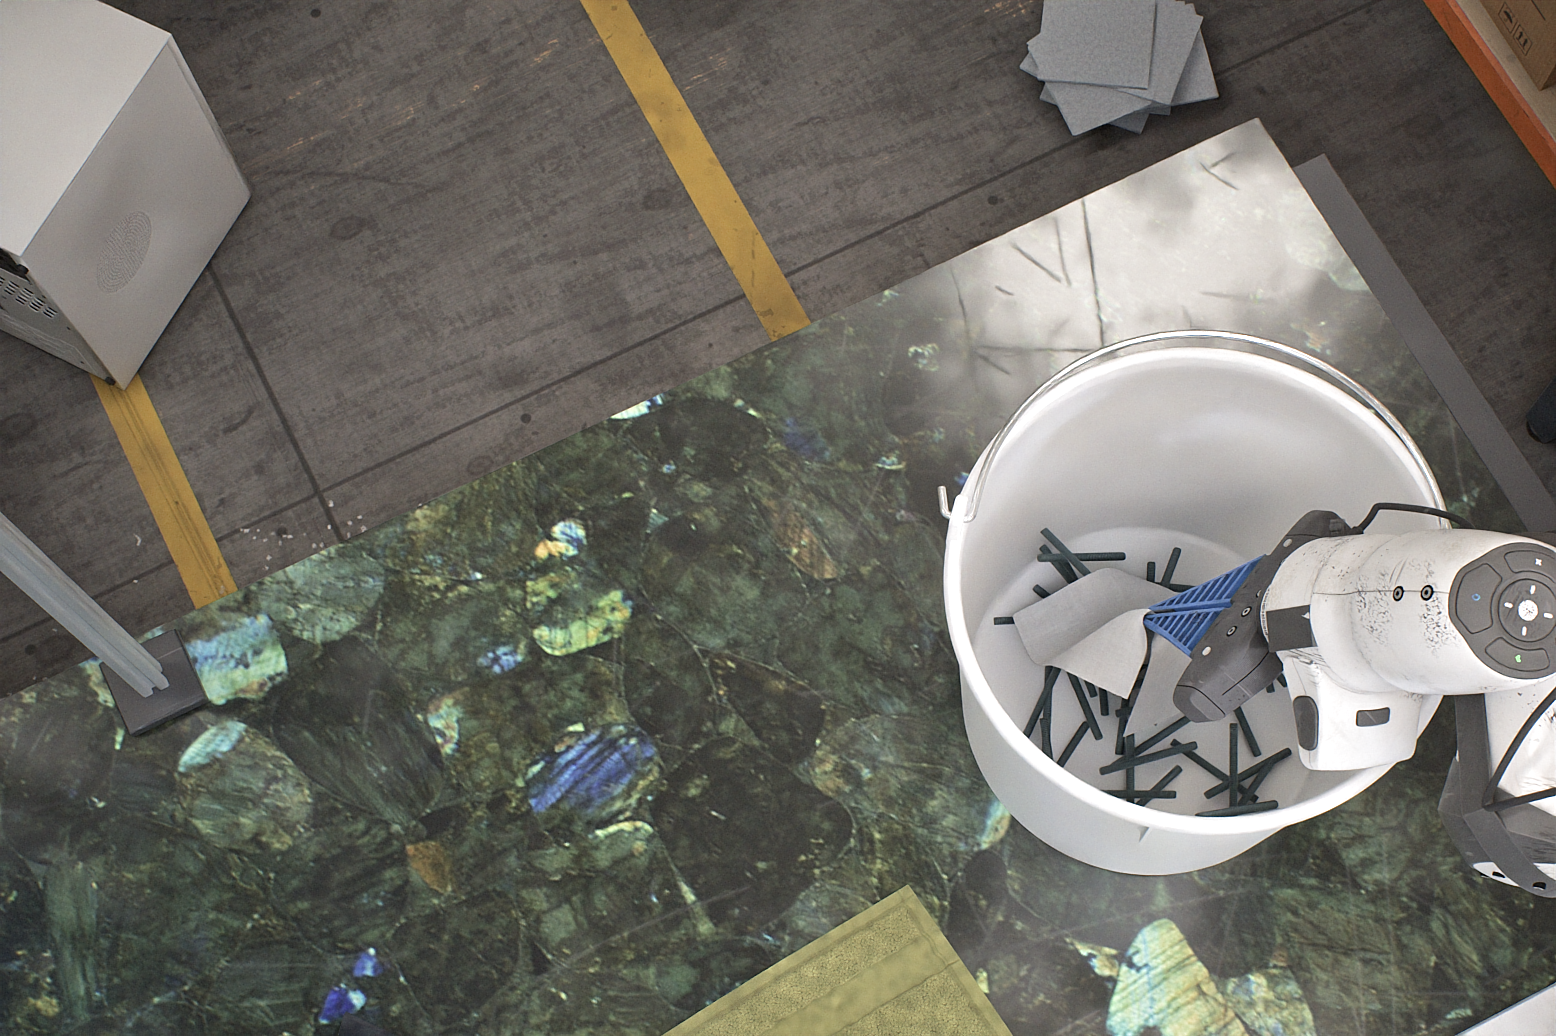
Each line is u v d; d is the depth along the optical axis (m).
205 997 1.605
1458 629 1.143
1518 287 2.658
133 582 2.575
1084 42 2.703
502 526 1.711
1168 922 1.609
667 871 1.627
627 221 2.706
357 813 1.644
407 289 2.683
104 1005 1.604
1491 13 2.627
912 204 2.706
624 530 1.708
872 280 2.676
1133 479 1.611
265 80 2.774
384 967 1.609
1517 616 1.143
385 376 2.649
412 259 2.695
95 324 2.503
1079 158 2.721
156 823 1.645
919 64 2.765
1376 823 1.628
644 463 1.725
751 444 1.728
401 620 1.689
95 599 2.569
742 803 1.641
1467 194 2.696
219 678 1.678
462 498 1.719
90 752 1.662
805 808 1.639
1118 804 1.348
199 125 2.518
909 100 2.749
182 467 2.618
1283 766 1.637
